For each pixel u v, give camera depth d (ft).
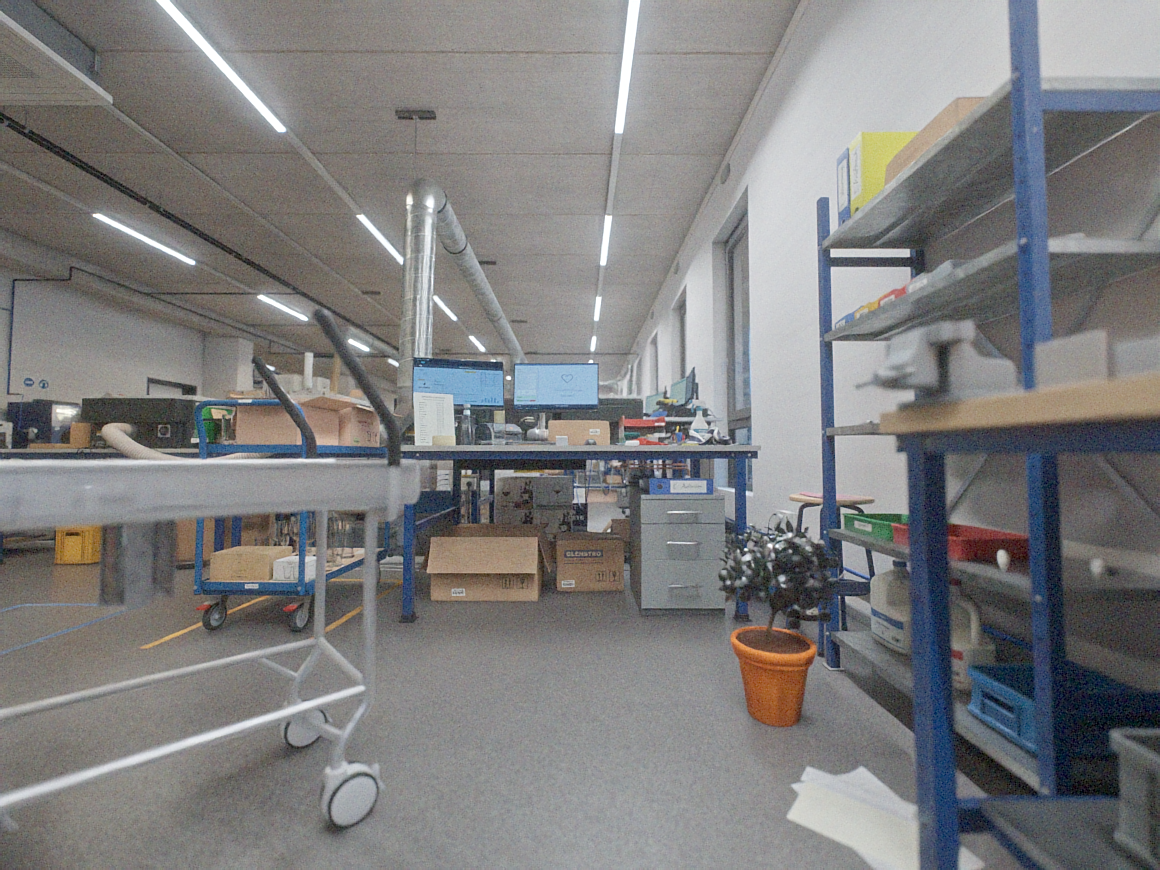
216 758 4.221
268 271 22.598
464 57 11.061
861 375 7.652
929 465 2.863
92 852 3.221
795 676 4.653
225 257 22.234
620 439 10.240
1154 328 3.750
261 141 14.018
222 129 13.502
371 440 9.394
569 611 8.196
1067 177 4.419
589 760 4.192
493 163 15.077
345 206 17.678
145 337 28.441
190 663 6.149
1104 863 2.347
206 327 30.503
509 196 16.998
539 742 4.455
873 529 5.373
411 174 15.666
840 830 3.404
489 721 4.807
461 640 6.912
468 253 15.651
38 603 8.645
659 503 7.989
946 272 4.415
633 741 4.471
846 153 5.963
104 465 2.468
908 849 3.240
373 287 26.209
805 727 4.700
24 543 14.547
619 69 11.406
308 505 3.134
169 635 7.103
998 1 5.148
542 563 9.633
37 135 12.976
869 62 7.441
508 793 3.783
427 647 6.660
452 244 14.578
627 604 8.581
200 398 12.872
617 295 27.527
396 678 5.735
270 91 12.093
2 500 2.262
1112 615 4.046
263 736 4.551
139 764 2.760
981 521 5.366
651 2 9.727
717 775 3.995
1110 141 4.061
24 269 20.988
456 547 8.745
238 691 5.419
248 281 25.300
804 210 9.594
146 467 2.599
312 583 7.336
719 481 15.984
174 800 3.707
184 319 28.708
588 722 4.789
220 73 11.523
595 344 39.667
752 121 12.485
